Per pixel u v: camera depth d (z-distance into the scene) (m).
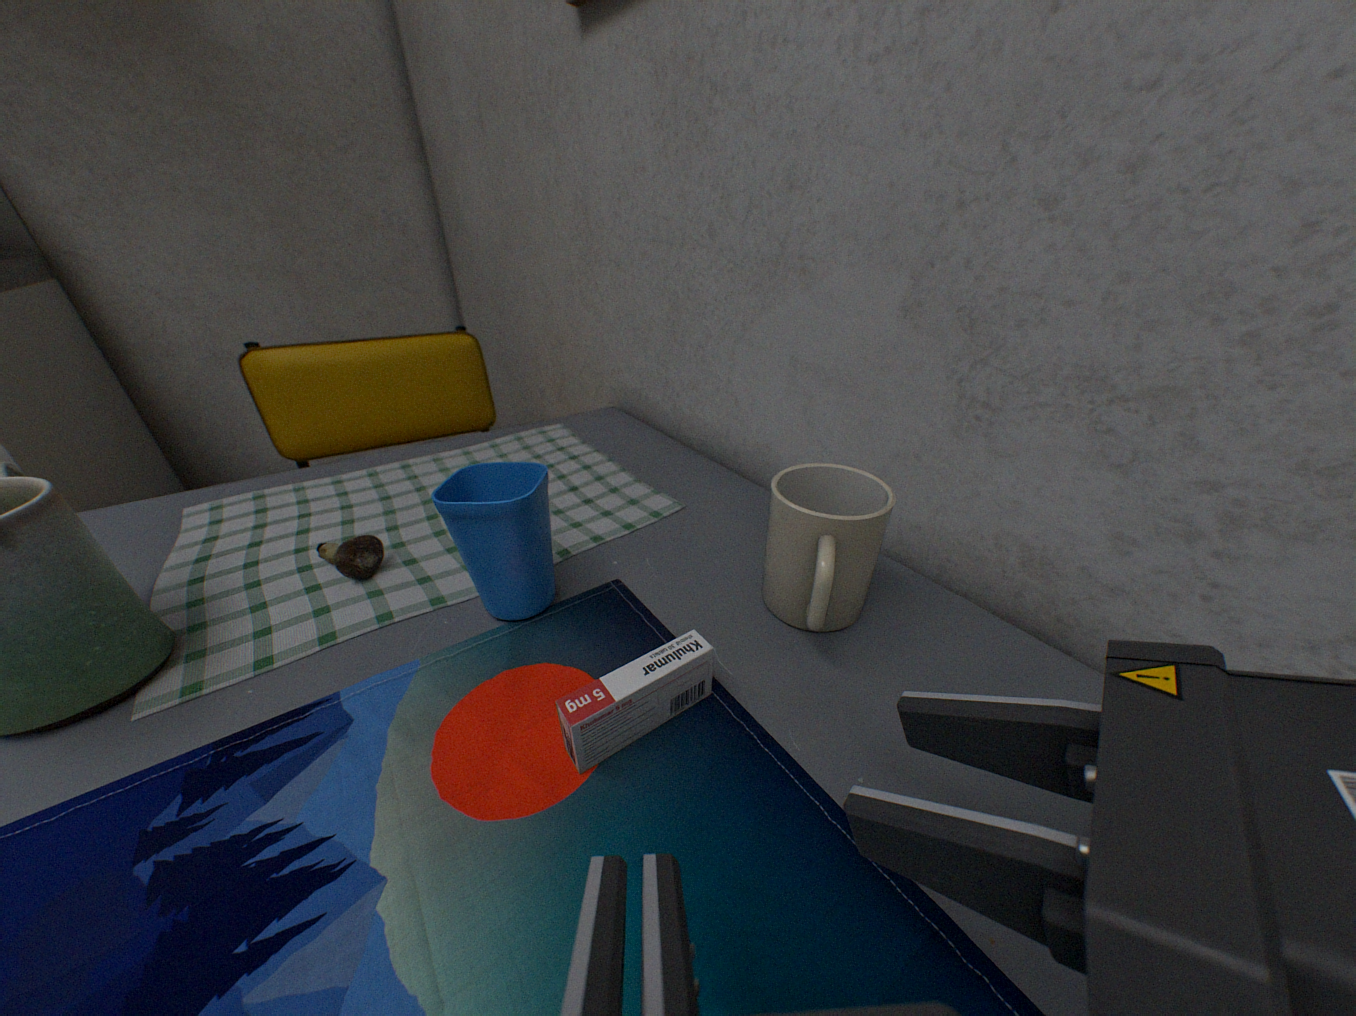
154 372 1.085
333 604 0.357
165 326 1.065
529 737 0.266
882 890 0.207
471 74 0.833
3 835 0.221
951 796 0.243
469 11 0.767
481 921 0.196
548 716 0.278
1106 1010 0.083
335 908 0.199
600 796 0.240
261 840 0.221
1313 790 0.096
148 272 1.018
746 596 0.373
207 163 1.001
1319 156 0.197
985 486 0.345
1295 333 0.216
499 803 0.236
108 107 0.904
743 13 0.385
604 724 0.241
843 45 0.332
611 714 0.241
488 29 0.735
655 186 0.534
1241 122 0.210
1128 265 0.252
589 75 0.569
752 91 0.400
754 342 0.485
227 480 1.242
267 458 1.271
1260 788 0.099
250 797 0.237
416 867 0.211
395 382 0.877
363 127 1.111
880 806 0.141
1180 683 0.126
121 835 0.222
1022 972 0.186
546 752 0.259
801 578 0.319
